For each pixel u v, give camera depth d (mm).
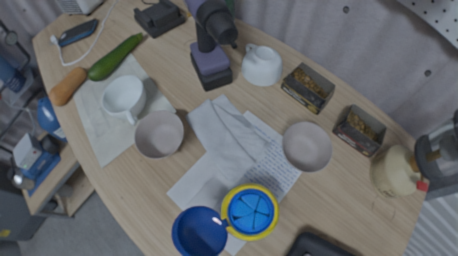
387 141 400
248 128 403
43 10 605
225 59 404
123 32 564
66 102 443
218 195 352
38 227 995
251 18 564
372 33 349
